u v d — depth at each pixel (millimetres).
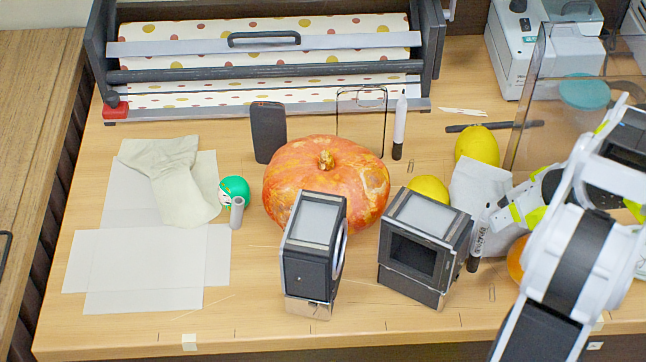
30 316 990
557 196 588
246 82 1212
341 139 1053
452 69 1293
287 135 1185
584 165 555
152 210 1080
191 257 1023
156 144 1171
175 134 1189
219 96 1211
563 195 599
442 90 1256
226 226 1059
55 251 1035
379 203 997
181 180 1075
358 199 982
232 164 1143
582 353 620
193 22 1203
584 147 592
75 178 1126
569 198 853
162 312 965
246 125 1202
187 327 950
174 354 956
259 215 1074
